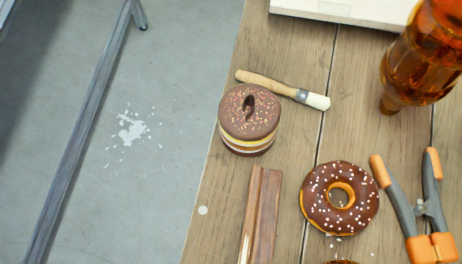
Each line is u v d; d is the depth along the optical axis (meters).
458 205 0.583
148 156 1.537
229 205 0.584
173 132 1.570
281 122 0.628
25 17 1.754
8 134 1.571
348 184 0.560
